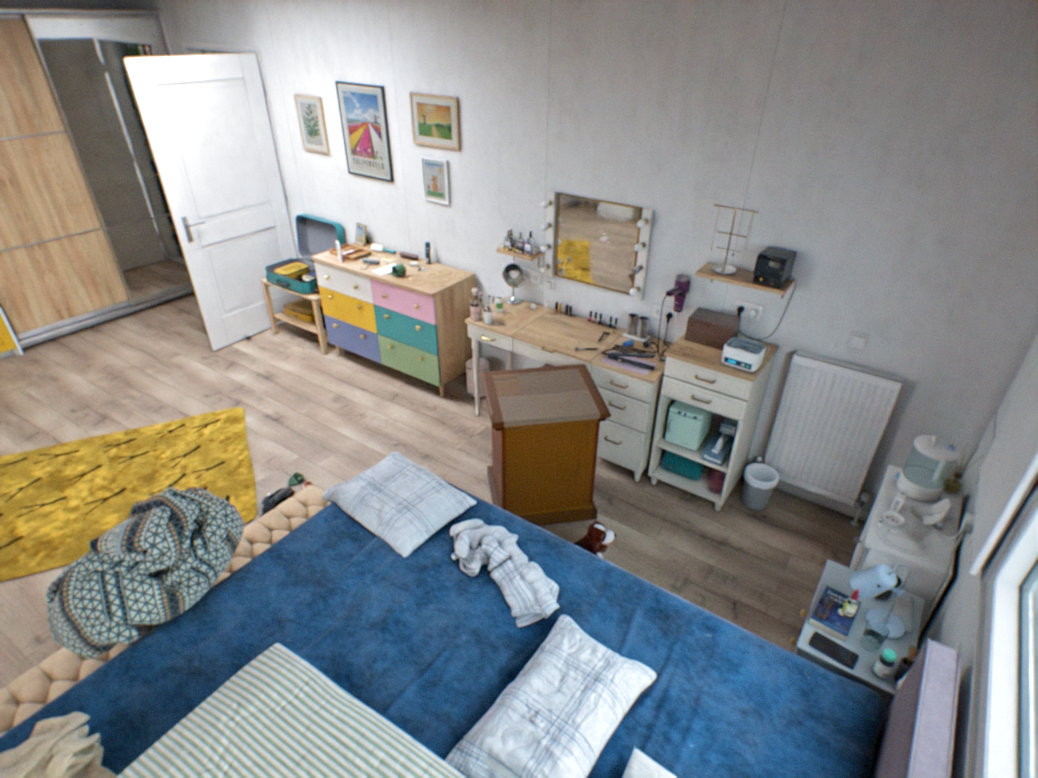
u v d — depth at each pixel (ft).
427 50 12.571
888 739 6.093
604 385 11.702
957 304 9.250
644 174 11.096
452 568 8.002
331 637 7.117
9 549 10.782
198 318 18.680
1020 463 6.408
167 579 7.211
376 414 14.420
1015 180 8.278
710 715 6.392
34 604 9.866
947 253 9.044
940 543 8.342
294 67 14.916
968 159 8.453
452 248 14.546
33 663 9.004
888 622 7.608
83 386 15.353
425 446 13.393
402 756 5.439
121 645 7.776
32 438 13.538
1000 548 6.537
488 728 5.936
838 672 7.241
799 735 6.235
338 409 14.585
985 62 7.951
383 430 13.882
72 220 16.832
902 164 8.885
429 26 12.304
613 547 10.946
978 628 6.246
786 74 9.208
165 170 14.475
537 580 7.515
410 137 13.808
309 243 17.452
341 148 15.205
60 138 16.078
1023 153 8.120
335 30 13.706
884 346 10.071
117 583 6.902
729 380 10.331
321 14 13.736
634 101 10.639
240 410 14.445
